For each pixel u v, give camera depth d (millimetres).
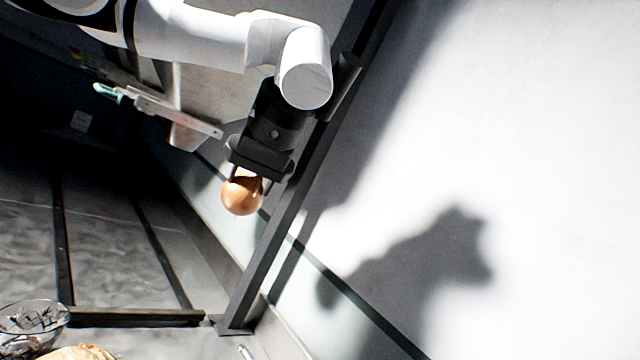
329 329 735
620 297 434
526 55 589
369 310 680
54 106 2275
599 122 492
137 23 379
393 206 701
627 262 437
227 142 542
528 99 570
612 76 497
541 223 514
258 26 430
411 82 748
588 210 476
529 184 538
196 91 674
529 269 510
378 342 650
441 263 605
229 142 544
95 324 646
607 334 434
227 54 405
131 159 1820
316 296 783
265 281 919
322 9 680
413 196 675
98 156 1603
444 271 598
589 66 519
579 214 482
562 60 547
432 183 654
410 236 658
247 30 402
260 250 814
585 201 481
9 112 2168
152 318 717
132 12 374
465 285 568
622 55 498
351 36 925
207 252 1122
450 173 634
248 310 846
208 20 393
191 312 780
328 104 477
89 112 2411
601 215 465
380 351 642
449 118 664
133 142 2092
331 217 812
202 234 1174
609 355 430
